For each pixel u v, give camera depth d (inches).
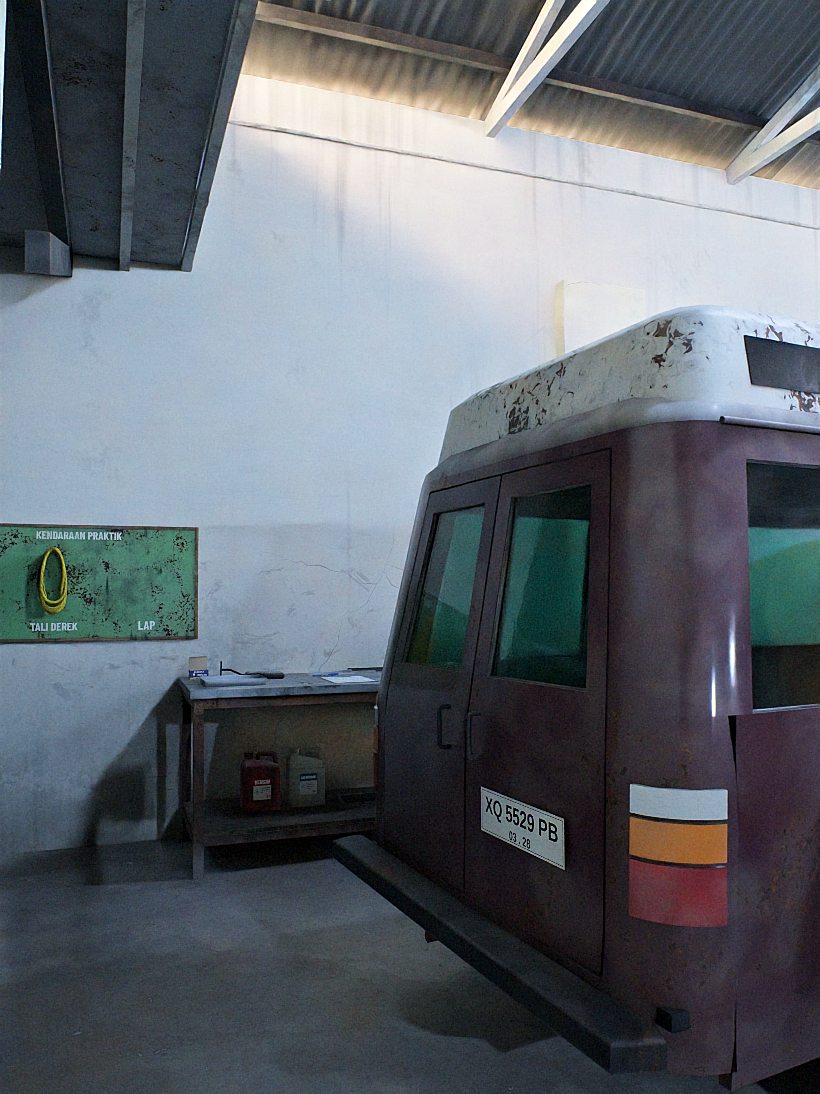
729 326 75.93
